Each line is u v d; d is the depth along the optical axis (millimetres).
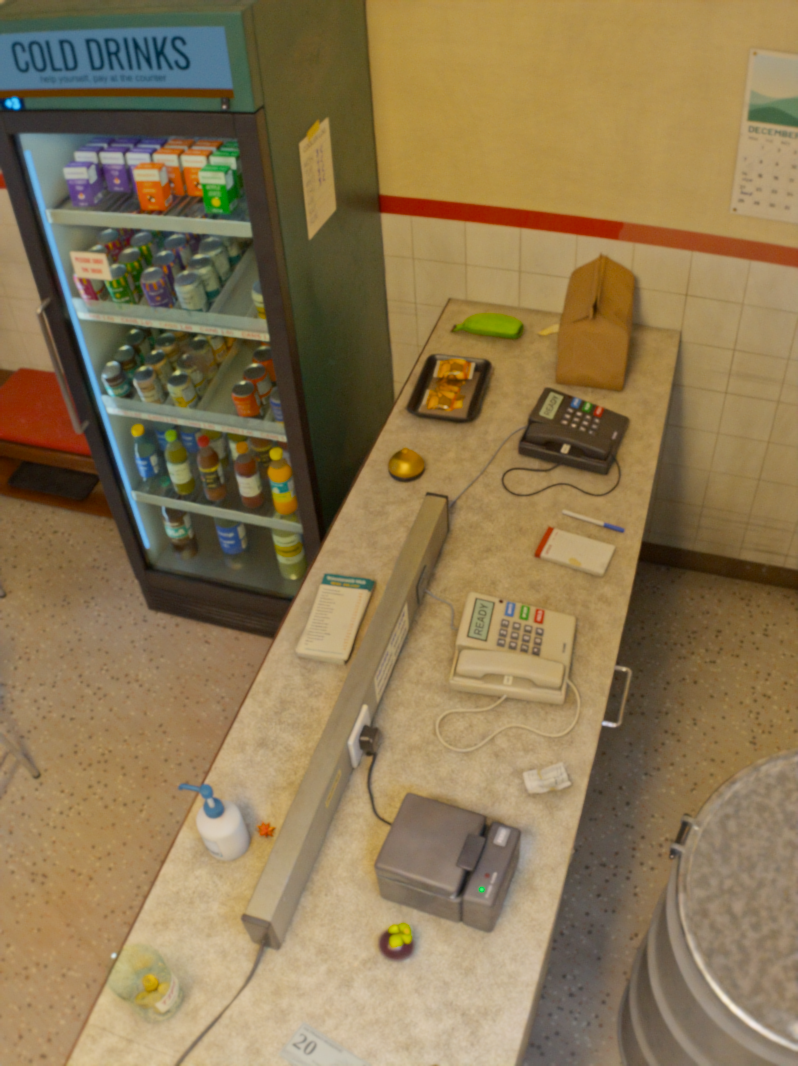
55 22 1801
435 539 2042
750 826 1727
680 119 2240
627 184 2405
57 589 3355
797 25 1988
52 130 1995
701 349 2680
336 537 2153
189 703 2997
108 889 2553
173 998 1391
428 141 2485
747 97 2143
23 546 3513
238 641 3164
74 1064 1361
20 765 2845
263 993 1449
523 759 1739
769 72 2083
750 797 1770
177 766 2836
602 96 2260
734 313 2567
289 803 1696
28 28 1826
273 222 2028
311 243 2247
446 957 1483
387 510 2205
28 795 2770
